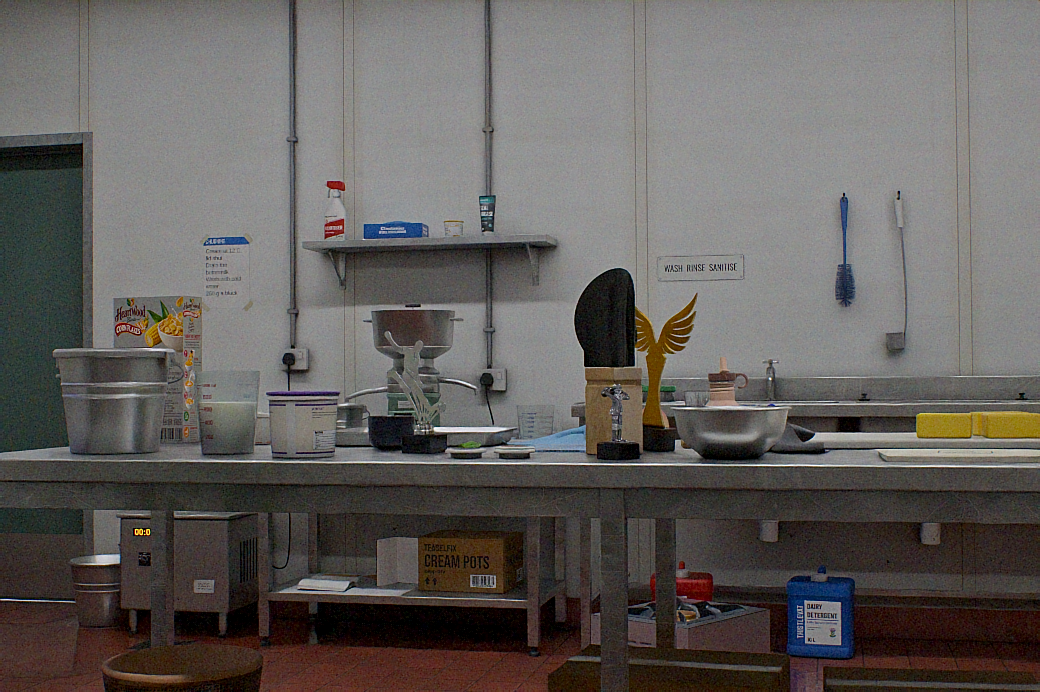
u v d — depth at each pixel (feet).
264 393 18.902
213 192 19.123
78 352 8.176
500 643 16.857
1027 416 8.200
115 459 7.733
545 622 17.927
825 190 17.277
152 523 10.251
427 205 18.431
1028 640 16.605
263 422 9.372
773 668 8.219
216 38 19.154
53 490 7.920
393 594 16.561
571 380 17.954
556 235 18.032
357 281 18.631
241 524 17.653
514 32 18.206
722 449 7.276
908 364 17.017
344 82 18.723
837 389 17.080
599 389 7.799
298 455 7.709
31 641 17.172
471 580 16.679
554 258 18.033
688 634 14.188
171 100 19.289
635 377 7.790
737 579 17.434
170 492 7.757
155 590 10.237
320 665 15.631
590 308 8.019
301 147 18.845
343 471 7.416
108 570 18.102
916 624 16.897
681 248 17.666
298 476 7.473
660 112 17.757
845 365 17.185
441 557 16.799
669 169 17.718
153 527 10.249
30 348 20.279
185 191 19.217
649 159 17.778
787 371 17.342
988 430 8.237
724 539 17.479
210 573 17.300
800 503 6.985
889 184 17.105
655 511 7.148
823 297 17.260
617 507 7.166
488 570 16.623
